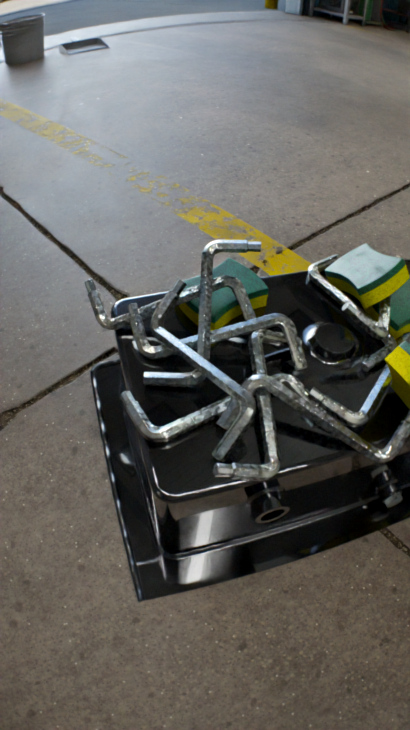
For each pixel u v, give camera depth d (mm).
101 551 513
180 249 883
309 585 493
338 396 467
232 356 496
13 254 867
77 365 692
